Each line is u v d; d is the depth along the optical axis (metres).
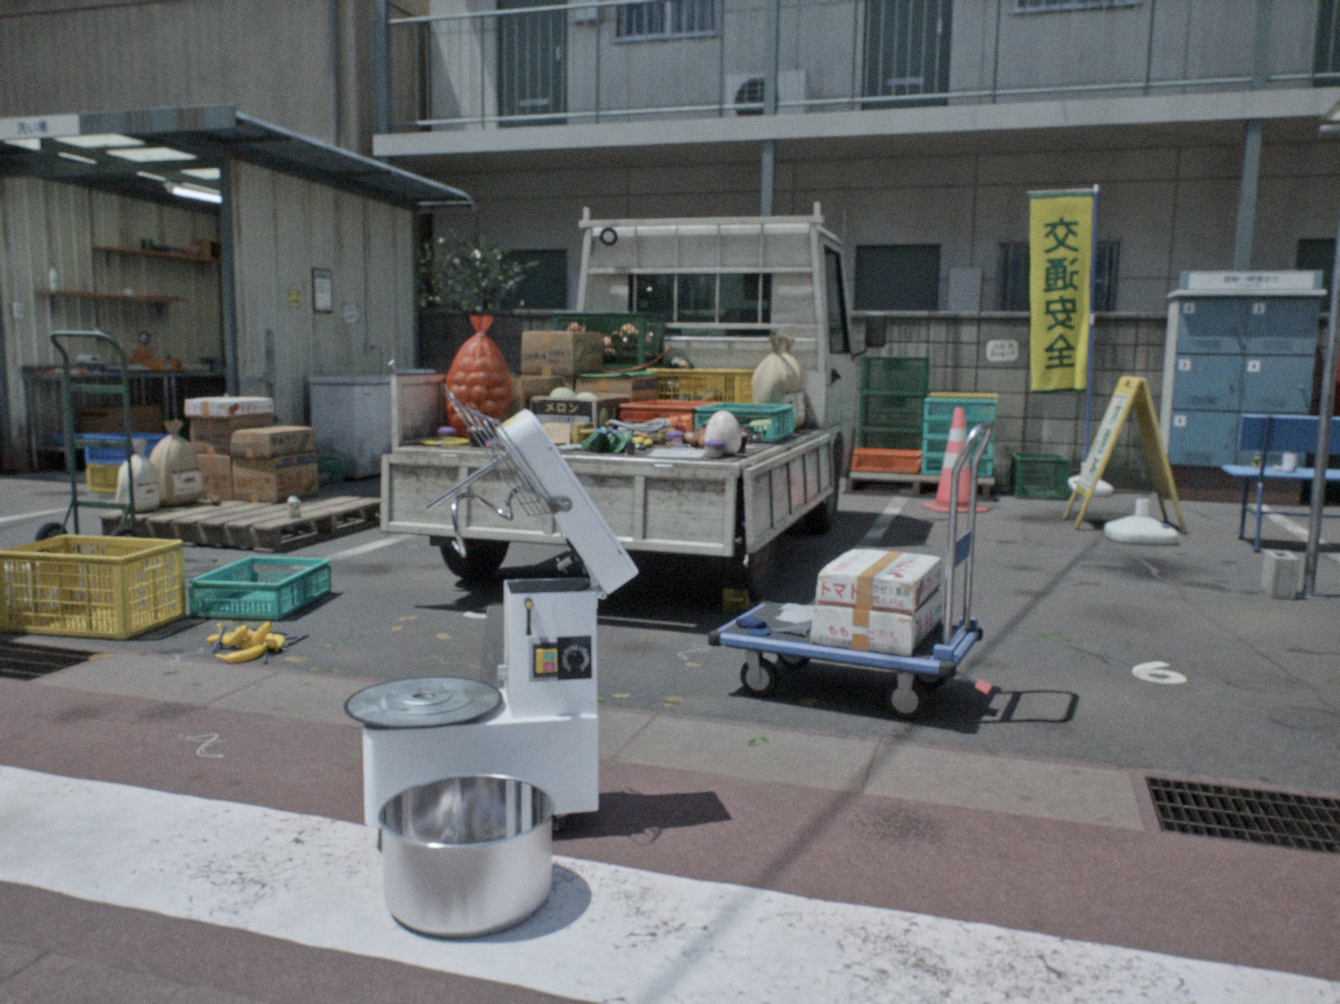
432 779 2.219
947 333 8.989
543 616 2.356
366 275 9.369
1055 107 9.211
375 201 9.489
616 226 6.059
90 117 7.259
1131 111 9.044
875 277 11.066
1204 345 7.938
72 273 9.103
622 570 2.374
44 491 7.743
